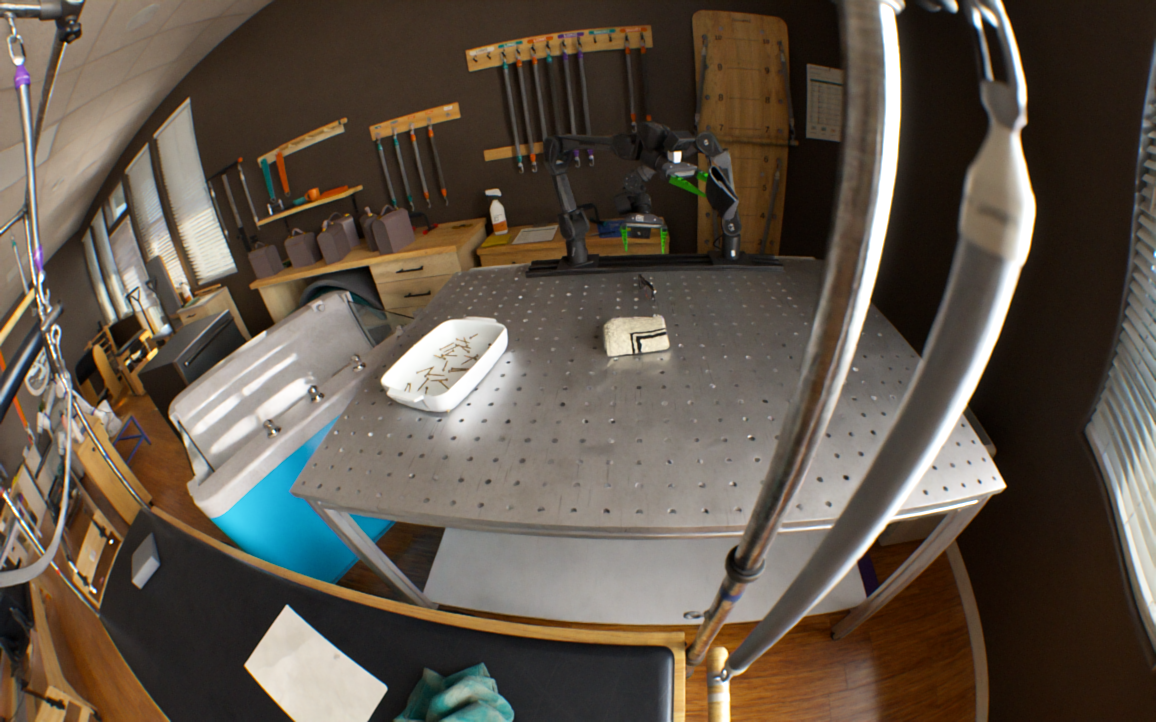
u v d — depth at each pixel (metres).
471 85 1.783
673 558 1.166
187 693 0.416
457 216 2.285
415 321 1.197
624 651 0.620
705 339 0.940
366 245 2.215
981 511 0.953
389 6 1.456
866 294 0.187
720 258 1.262
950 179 1.036
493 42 1.624
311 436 1.124
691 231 2.193
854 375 0.770
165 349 1.693
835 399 0.237
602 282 1.258
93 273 2.819
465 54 1.669
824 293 0.203
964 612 0.881
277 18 1.369
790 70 1.523
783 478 0.290
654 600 1.064
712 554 1.156
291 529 1.098
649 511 0.587
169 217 2.311
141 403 2.871
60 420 1.678
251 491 0.956
